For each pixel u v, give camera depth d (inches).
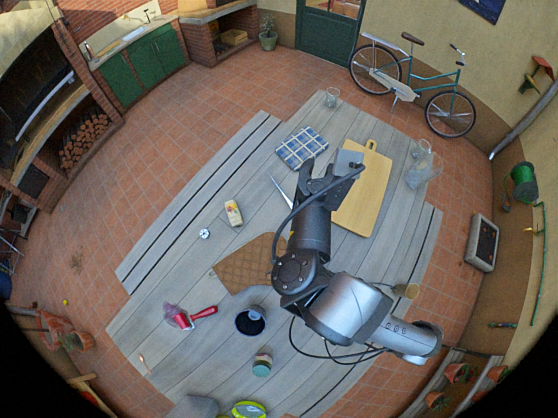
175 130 74.89
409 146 35.00
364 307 4.86
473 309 28.65
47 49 32.53
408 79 68.32
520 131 44.14
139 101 87.50
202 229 25.57
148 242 33.83
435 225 35.80
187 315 18.25
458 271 39.88
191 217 38.22
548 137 23.84
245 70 98.26
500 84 43.93
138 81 80.95
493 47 37.83
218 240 25.39
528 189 28.29
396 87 73.78
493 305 21.06
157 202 56.82
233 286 20.91
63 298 24.56
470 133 70.26
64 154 52.99
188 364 13.04
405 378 19.99
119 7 59.07
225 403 8.99
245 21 107.43
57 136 56.62
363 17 71.87
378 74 75.47
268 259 23.28
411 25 60.00
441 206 55.13
